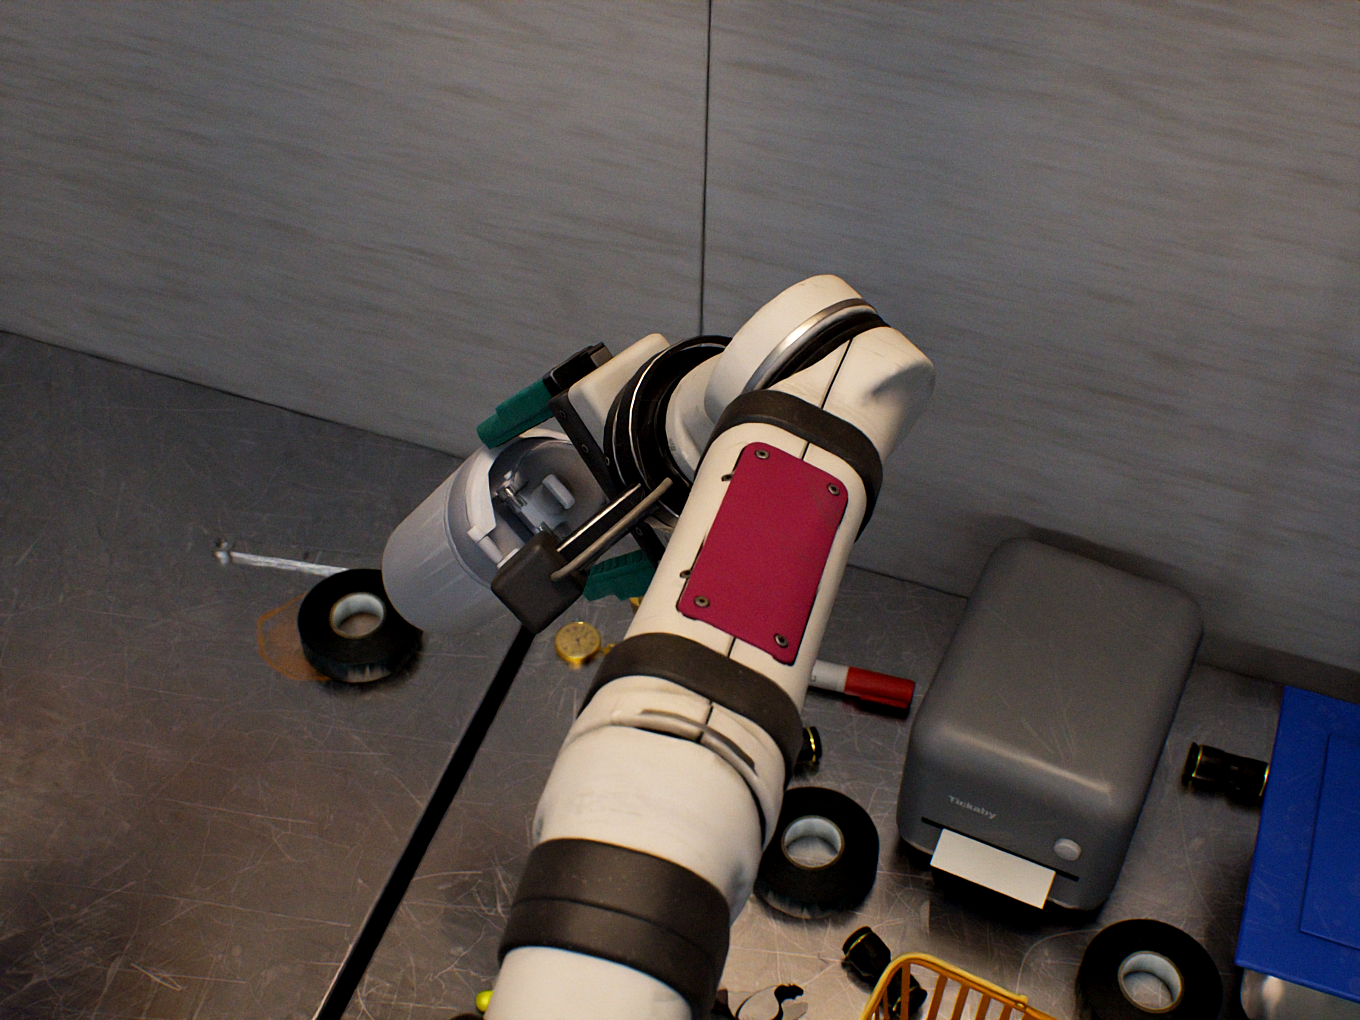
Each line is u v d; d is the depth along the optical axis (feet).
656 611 1.581
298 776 3.814
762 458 1.745
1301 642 3.874
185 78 3.831
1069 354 3.542
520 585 2.105
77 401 4.498
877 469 1.824
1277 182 3.125
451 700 3.937
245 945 3.569
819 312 1.900
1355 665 3.868
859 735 3.884
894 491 3.974
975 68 3.170
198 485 4.325
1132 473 3.702
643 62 3.401
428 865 3.682
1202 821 3.753
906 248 3.497
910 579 4.157
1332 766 3.457
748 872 1.426
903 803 3.561
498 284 3.943
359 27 3.575
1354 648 3.834
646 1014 1.318
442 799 3.847
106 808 3.764
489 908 3.622
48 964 3.542
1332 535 3.637
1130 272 3.359
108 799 3.778
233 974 3.530
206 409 4.482
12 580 4.142
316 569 4.165
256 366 4.424
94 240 4.300
